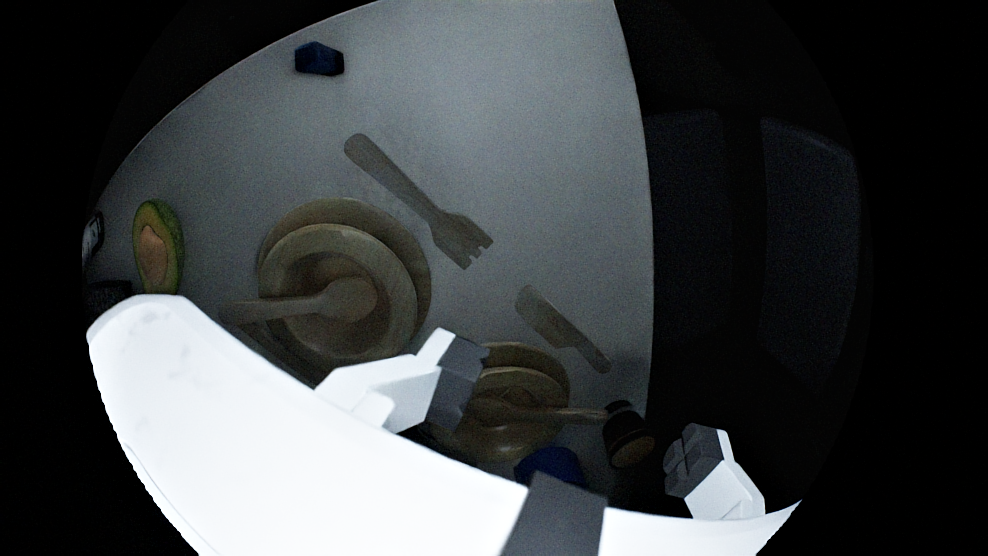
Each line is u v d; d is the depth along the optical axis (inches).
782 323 19.61
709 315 25.95
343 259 10.21
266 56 7.94
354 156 9.30
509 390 12.47
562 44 8.73
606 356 12.96
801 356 17.48
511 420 12.34
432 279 11.24
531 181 10.30
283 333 9.95
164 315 1.98
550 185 10.39
